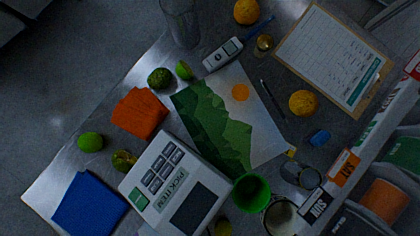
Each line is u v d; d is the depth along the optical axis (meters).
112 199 0.614
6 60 1.599
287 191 0.626
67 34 1.616
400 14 1.106
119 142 0.642
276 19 0.676
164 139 0.551
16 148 1.534
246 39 0.671
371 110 0.648
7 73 1.589
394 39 0.927
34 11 1.502
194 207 0.493
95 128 0.646
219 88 0.655
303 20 0.670
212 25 0.675
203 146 0.638
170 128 0.645
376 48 0.667
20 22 1.497
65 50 1.604
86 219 0.609
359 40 0.664
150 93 0.641
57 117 1.555
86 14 1.631
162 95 0.655
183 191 0.496
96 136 0.604
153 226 0.491
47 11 1.636
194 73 0.661
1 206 1.497
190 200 0.494
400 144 0.321
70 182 0.631
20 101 1.568
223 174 0.566
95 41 1.609
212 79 0.658
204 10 0.680
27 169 1.520
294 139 0.641
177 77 0.660
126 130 0.633
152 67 0.663
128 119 0.629
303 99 0.616
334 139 0.640
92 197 0.615
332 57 0.658
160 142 0.552
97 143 0.600
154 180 0.520
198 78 0.659
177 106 0.651
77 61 1.595
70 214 0.610
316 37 0.665
